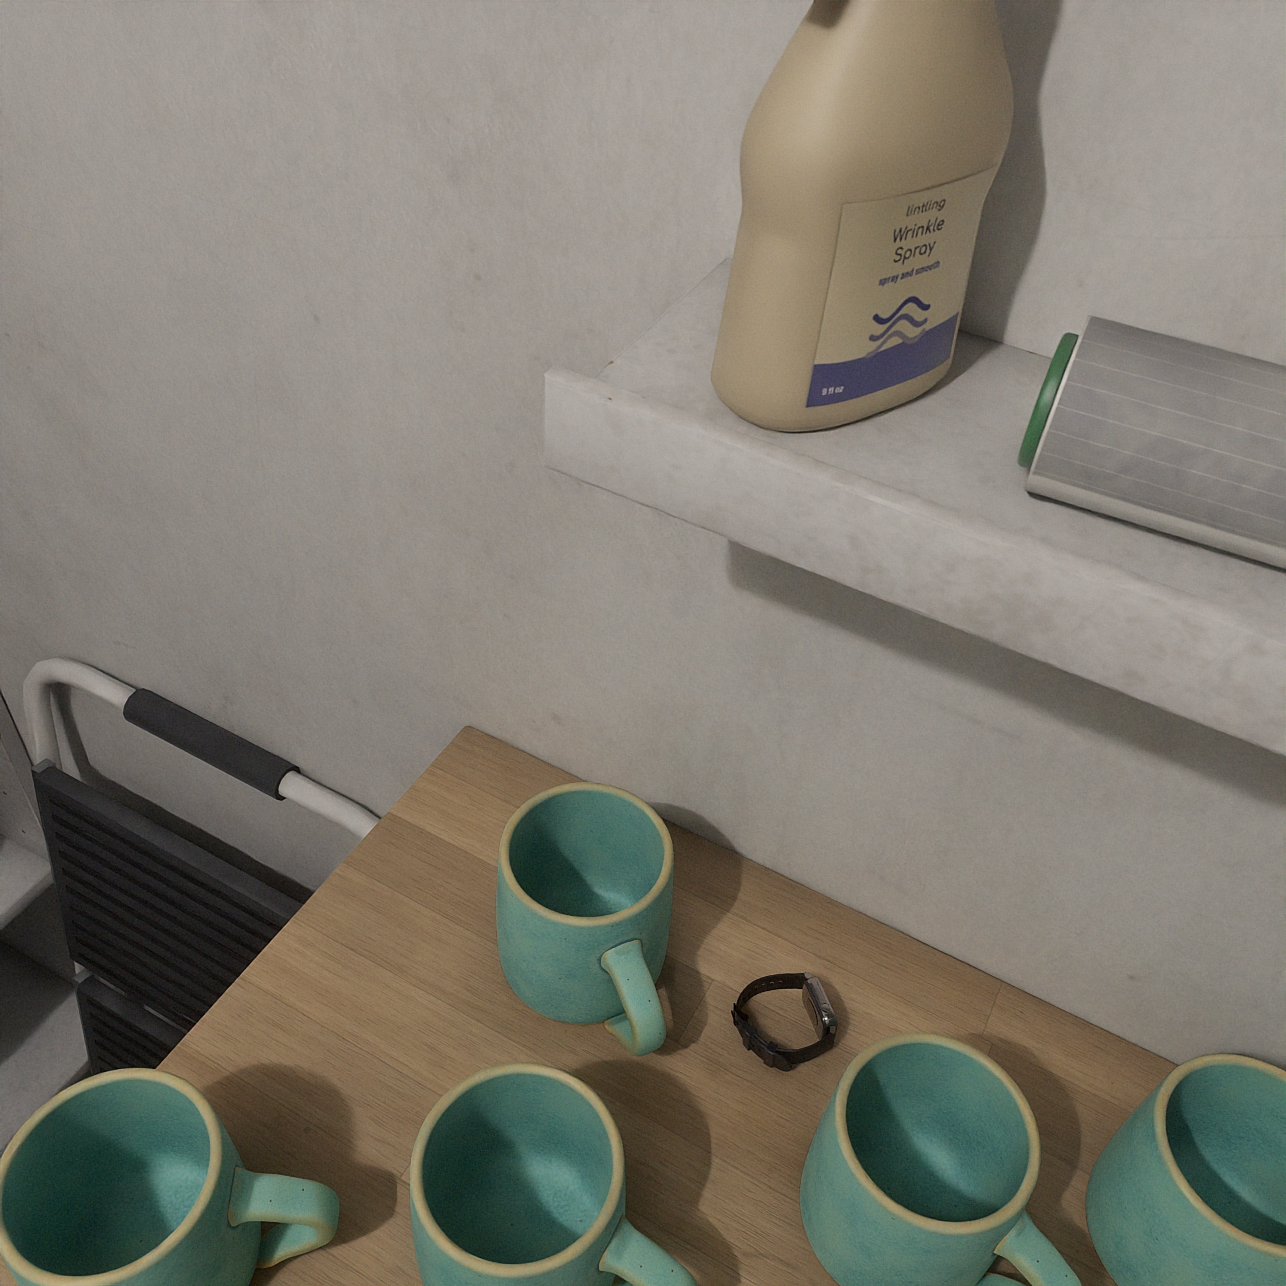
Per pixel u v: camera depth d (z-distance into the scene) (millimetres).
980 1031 649
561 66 473
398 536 702
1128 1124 553
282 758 941
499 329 569
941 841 633
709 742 677
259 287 632
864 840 662
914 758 606
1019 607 351
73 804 1026
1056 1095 626
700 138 463
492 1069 519
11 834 1311
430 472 654
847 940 683
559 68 474
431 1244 475
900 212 357
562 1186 573
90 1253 542
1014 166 413
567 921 572
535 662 710
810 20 336
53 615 985
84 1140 529
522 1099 541
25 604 998
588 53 464
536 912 576
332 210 576
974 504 382
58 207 673
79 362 753
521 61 480
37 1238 515
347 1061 618
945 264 383
